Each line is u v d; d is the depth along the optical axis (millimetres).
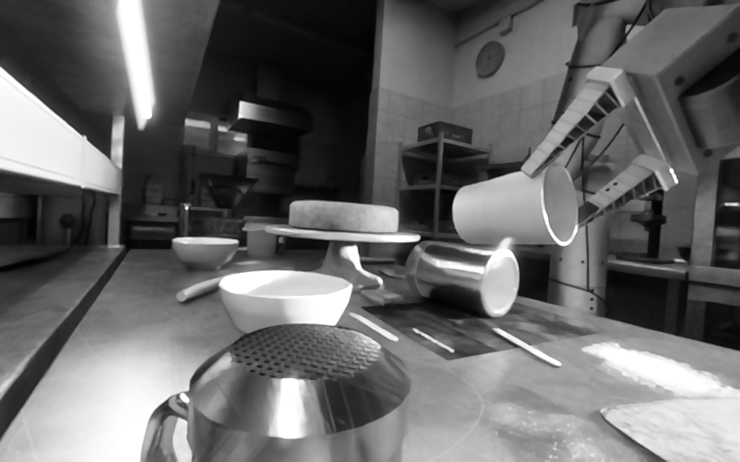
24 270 641
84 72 701
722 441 231
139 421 218
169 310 451
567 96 749
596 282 803
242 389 90
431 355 356
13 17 501
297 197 5474
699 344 447
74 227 1180
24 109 311
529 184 298
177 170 4566
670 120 265
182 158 4517
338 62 4760
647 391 304
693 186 1897
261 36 4165
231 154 4995
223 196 1362
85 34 540
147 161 4382
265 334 124
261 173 4419
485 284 488
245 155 4436
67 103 3947
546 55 2671
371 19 3667
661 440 228
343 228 595
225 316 442
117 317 411
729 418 261
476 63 3221
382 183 3119
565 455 211
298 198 5484
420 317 492
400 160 3140
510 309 570
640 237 2095
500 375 318
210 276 691
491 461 201
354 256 686
